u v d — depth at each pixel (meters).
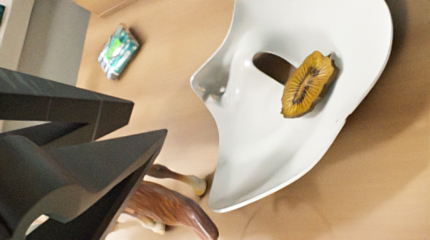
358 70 0.233
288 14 0.300
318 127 0.251
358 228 0.235
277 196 0.274
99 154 0.122
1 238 0.085
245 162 0.284
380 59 0.217
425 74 0.236
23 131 0.152
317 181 0.259
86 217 0.131
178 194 0.253
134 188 0.147
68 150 0.116
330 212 0.248
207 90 0.333
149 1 0.440
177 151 0.347
